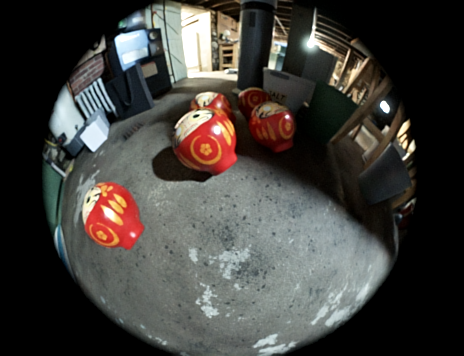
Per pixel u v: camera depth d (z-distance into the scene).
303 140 0.414
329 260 0.156
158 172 0.306
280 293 0.132
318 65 0.337
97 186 0.109
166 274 0.155
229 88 0.821
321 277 0.132
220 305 0.122
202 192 0.276
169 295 0.121
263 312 0.103
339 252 0.160
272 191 0.280
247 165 0.325
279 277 0.158
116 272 0.110
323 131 0.355
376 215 0.180
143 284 0.121
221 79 1.165
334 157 0.373
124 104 0.487
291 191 0.280
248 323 0.084
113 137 0.462
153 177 0.296
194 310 0.106
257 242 0.211
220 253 0.198
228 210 0.253
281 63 0.967
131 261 0.150
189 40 1.306
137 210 0.187
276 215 0.245
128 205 0.157
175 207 0.251
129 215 0.150
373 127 0.235
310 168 0.327
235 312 0.109
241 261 0.188
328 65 0.278
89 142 0.332
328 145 0.420
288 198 0.269
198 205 0.257
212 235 0.220
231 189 0.283
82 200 0.200
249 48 0.349
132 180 0.286
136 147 0.377
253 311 0.108
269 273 0.167
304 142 0.407
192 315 0.095
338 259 0.148
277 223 0.234
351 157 0.394
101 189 0.110
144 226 0.197
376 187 0.171
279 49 0.844
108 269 0.103
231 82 1.018
